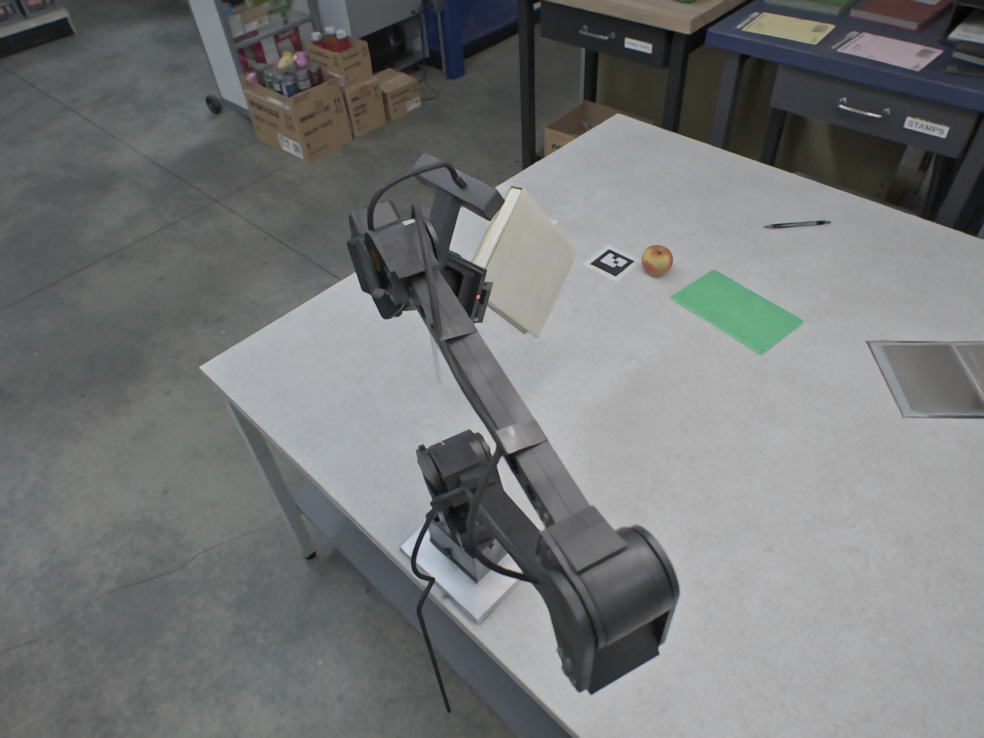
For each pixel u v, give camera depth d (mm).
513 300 971
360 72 3246
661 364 1207
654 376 1188
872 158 2218
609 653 543
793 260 1388
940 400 1111
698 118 2570
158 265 2707
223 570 1749
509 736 1436
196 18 3265
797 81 1710
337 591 1690
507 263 924
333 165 3184
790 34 1700
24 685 1573
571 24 2118
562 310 1324
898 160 2167
